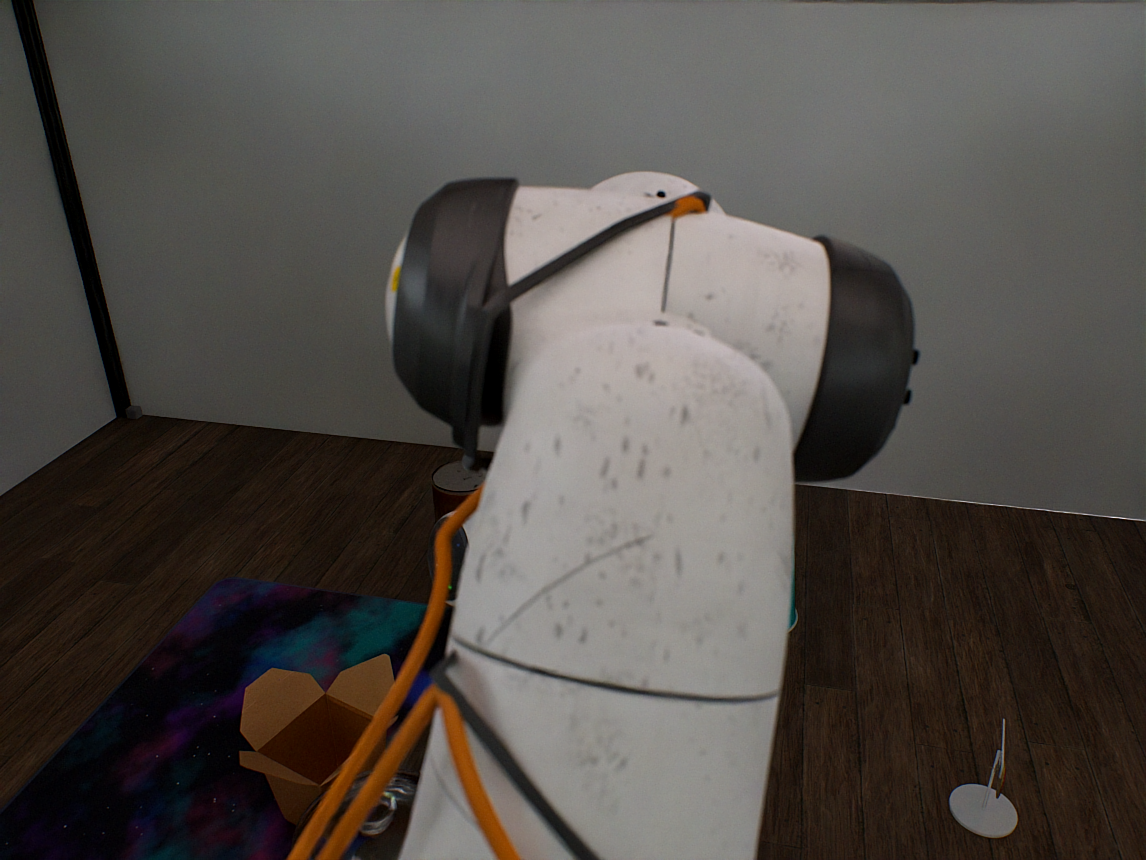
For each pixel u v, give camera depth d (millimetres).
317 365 1535
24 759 959
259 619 1155
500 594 281
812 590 1202
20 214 1404
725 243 365
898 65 1152
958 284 1252
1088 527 1327
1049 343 1260
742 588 275
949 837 869
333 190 1392
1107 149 1142
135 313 1570
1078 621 1144
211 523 1349
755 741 283
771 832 875
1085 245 1196
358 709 895
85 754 963
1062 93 1126
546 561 273
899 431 1363
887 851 856
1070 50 1105
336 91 1324
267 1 1289
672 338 293
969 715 1006
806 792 916
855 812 895
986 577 1224
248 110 1365
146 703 1028
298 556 1275
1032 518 1348
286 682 896
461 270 350
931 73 1148
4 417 1413
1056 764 945
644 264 354
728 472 276
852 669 1071
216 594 1200
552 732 265
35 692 1045
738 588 274
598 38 1215
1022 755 956
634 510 269
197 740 979
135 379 1632
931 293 1265
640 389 278
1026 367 1281
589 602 266
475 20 1239
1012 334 1266
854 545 1291
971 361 1294
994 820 881
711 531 272
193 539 1313
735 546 275
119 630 1139
